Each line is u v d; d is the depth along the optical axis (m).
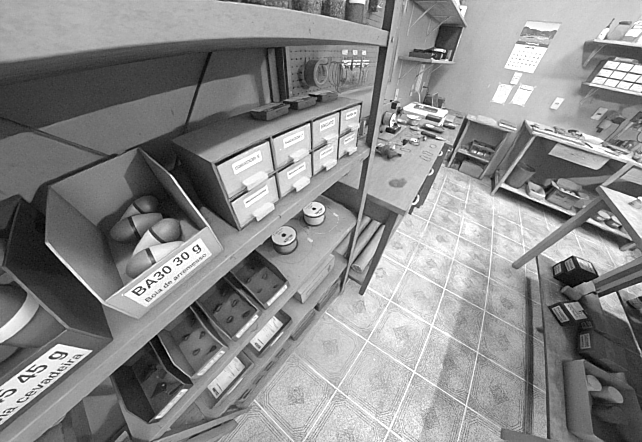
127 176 0.304
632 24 1.032
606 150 1.283
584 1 1.119
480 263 1.468
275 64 0.563
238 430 0.787
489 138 2.213
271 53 0.531
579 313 0.849
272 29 0.166
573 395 0.640
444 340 1.079
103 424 0.591
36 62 0.079
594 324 0.805
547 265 1.184
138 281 0.190
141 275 0.191
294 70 0.624
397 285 1.367
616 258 1.440
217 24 0.130
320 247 0.661
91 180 0.262
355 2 0.281
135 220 0.274
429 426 0.788
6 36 0.061
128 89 0.329
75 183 0.246
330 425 0.812
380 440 0.763
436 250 1.578
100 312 0.202
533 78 1.611
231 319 0.478
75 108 0.278
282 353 0.942
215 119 0.519
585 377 0.637
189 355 0.414
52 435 0.239
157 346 0.380
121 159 0.286
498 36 1.589
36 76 0.169
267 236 0.336
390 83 1.293
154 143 0.419
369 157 0.553
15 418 0.127
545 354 0.807
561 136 1.429
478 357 0.992
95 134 0.318
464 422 0.785
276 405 0.871
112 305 0.174
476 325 1.126
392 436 0.771
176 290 0.238
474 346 1.038
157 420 0.314
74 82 0.261
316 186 0.399
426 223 1.803
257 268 0.599
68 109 0.271
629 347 0.925
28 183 0.265
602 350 0.714
